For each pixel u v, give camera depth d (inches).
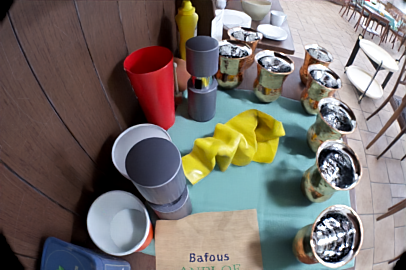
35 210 6.57
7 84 4.69
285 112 18.47
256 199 13.49
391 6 151.58
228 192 13.82
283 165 15.13
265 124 15.39
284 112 18.47
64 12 6.63
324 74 16.76
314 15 134.64
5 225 4.42
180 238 11.61
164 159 7.46
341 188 9.58
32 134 6.52
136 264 10.41
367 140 59.80
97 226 10.13
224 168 14.21
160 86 12.89
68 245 6.66
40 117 6.93
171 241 11.44
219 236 11.86
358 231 7.90
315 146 14.53
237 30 20.27
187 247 11.34
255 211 12.90
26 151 6.19
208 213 12.49
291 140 16.56
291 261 10.60
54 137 8.05
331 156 12.11
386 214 37.60
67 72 8.21
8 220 4.68
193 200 13.41
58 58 7.32
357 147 57.97
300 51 92.60
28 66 5.62
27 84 5.80
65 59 7.82
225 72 17.95
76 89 9.22
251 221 12.47
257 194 13.72
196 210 12.98
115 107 13.73
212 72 13.70
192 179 13.17
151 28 16.44
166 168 7.27
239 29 20.30
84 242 10.63
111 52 11.68
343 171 11.56
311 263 9.06
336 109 14.14
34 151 6.71
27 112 6.07
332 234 9.89
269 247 11.35
